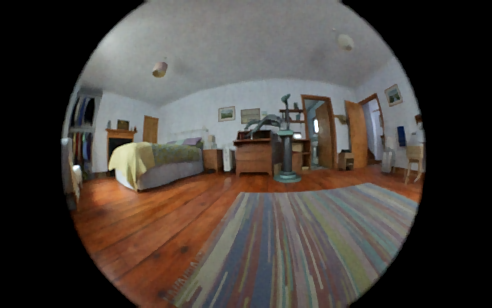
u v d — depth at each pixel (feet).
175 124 11.273
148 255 0.918
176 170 6.432
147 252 0.974
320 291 0.372
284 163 6.346
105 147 4.827
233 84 9.468
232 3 1.450
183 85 8.503
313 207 2.737
